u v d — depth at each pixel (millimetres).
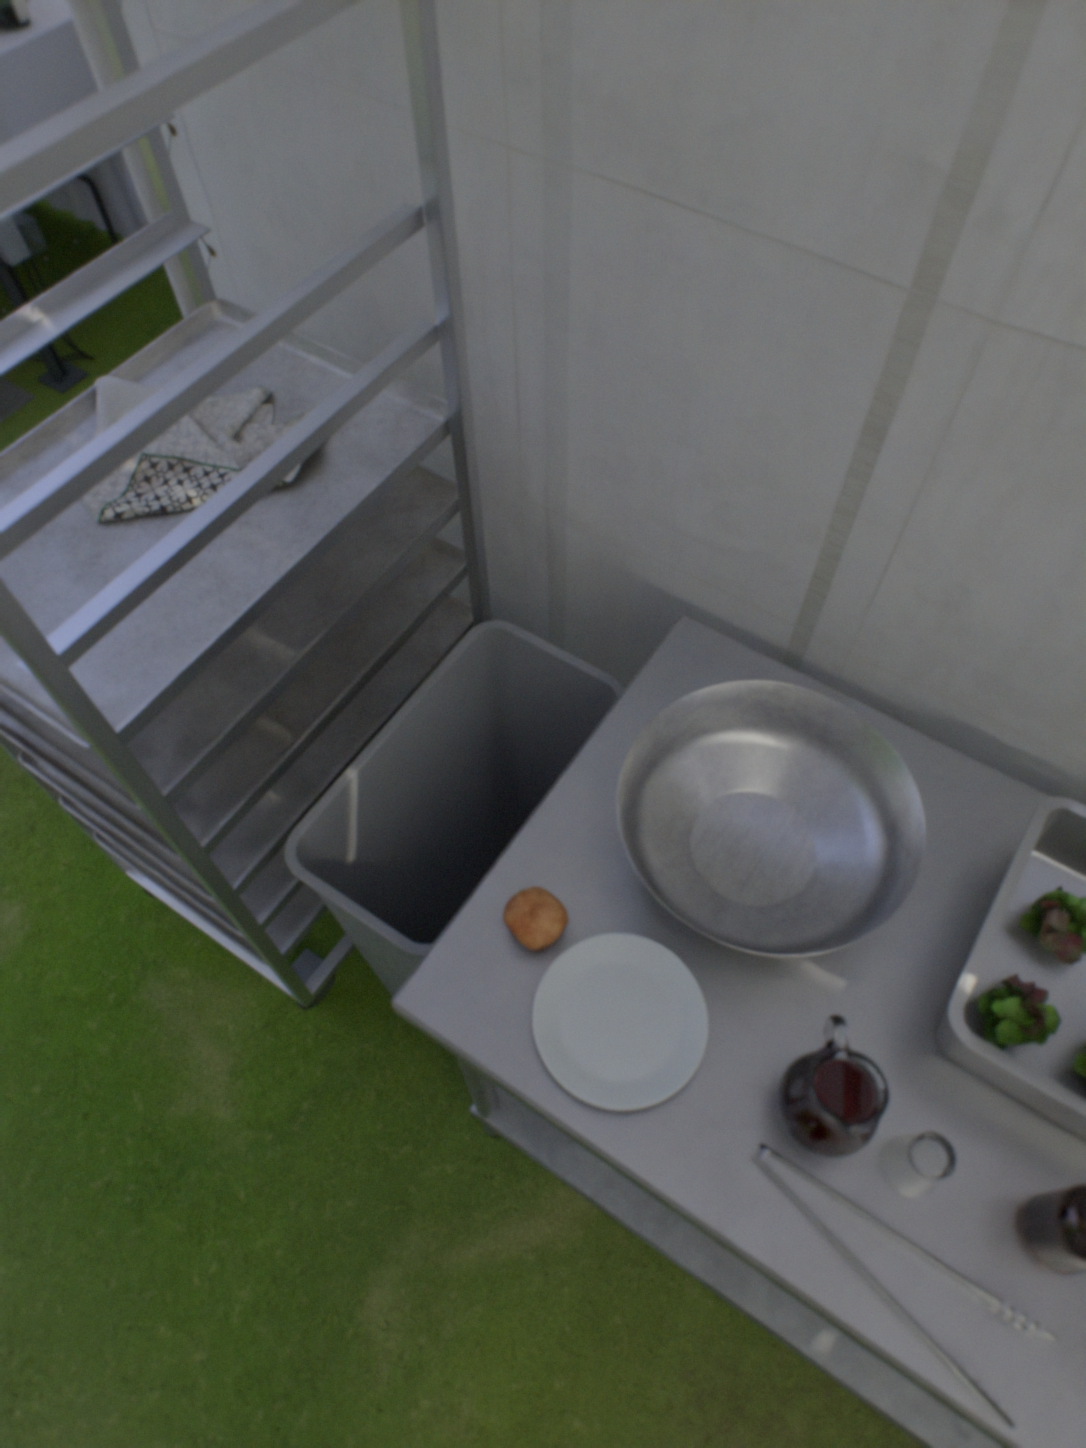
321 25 1196
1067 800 1078
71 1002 1973
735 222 1073
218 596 1182
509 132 1152
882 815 1123
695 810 1181
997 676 1340
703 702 1163
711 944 1098
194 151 1495
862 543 1295
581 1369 1632
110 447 863
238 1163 1808
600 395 1385
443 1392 1617
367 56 1190
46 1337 1665
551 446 1522
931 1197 958
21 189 667
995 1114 998
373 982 1988
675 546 1529
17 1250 1736
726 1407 1601
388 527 1442
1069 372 980
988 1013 1042
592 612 1805
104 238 3415
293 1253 1728
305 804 1533
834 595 1399
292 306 969
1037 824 1063
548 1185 1783
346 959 2014
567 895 1131
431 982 1078
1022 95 829
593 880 1141
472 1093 1478
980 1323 901
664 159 1067
